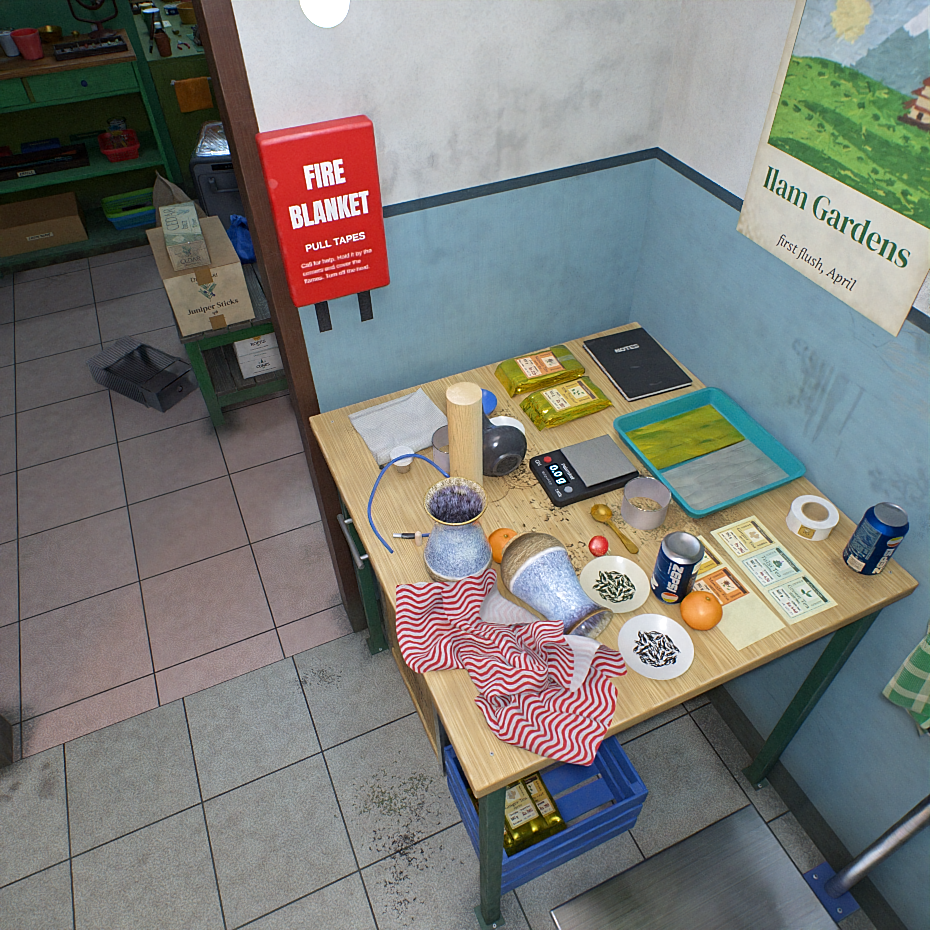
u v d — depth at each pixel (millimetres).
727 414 1425
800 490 1294
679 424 1410
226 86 1036
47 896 1618
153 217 3677
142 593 2184
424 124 1197
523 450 1283
